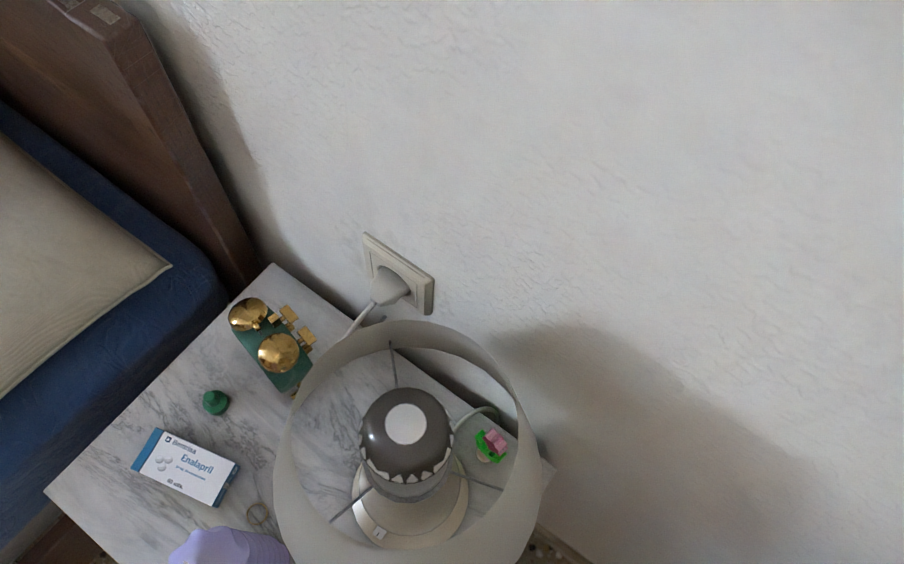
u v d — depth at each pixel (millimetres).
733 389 370
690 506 565
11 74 770
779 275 275
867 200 220
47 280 664
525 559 1130
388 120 384
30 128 880
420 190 427
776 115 217
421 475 354
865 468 346
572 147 297
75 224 697
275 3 362
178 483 622
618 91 254
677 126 248
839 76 193
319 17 346
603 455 608
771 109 217
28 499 733
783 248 262
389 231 516
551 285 414
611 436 555
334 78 386
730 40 207
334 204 547
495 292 477
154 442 639
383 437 343
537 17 251
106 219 743
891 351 267
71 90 640
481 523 340
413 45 313
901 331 255
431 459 346
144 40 465
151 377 803
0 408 692
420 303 576
